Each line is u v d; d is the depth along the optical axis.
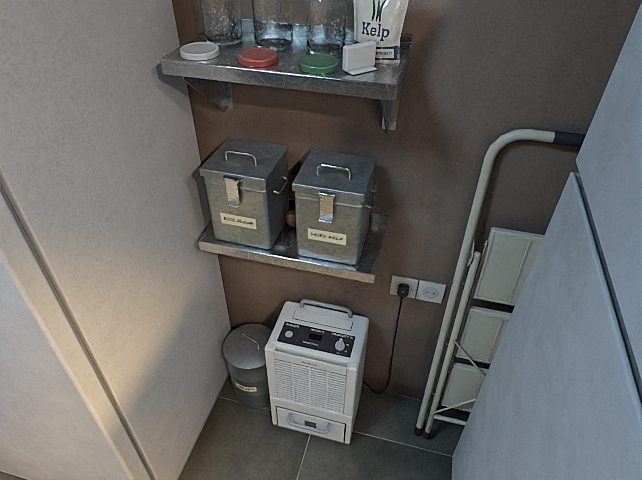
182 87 1.180
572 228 0.828
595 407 0.614
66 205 0.862
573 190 0.860
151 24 1.013
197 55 0.959
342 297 1.617
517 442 0.925
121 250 1.051
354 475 1.650
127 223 1.055
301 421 1.689
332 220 1.145
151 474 1.415
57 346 0.905
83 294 0.952
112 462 1.231
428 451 1.719
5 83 0.698
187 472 1.652
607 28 0.924
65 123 0.826
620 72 0.735
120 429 1.178
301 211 1.153
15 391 1.092
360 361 1.476
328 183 1.105
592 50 0.954
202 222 1.425
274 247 1.278
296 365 1.469
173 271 1.302
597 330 0.650
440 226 1.324
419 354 1.703
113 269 1.034
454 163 1.191
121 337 1.111
